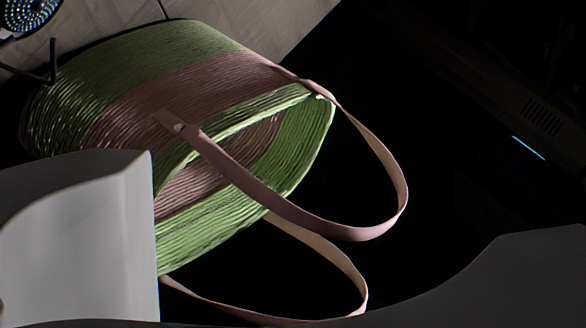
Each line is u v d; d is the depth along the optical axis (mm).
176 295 3288
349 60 3267
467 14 3729
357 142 3905
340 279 5119
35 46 685
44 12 517
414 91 4103
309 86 806
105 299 147
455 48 2072
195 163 883
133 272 156
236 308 750
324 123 880
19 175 137
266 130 911
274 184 901
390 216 5132
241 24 941
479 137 5454
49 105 712
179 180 859
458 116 5000
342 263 851
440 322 104
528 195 5348
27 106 723
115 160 154
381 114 3937
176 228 813
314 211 4008
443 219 6411
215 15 887
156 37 783
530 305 113
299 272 4391
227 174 681
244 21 942
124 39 764
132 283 156
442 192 5852
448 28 2084
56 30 695
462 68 2066
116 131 693
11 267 116
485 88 2054
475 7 3735
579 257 137
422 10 2096
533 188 5364
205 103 732
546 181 5381
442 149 5153
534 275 123
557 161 2037
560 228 151
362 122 3798
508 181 5371
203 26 842
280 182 904
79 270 138
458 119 5041
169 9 813
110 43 752
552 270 127
